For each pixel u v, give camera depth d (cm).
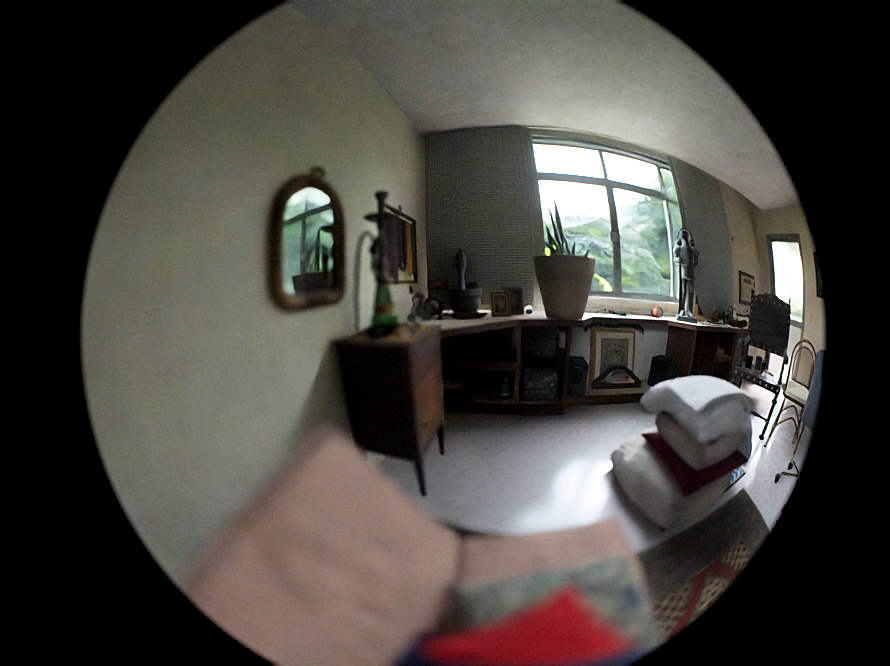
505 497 103.6
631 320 169.3
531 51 60.2
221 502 33.1
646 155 148.0
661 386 86.9
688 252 136.2
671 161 130.3
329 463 38.5
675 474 61.4
